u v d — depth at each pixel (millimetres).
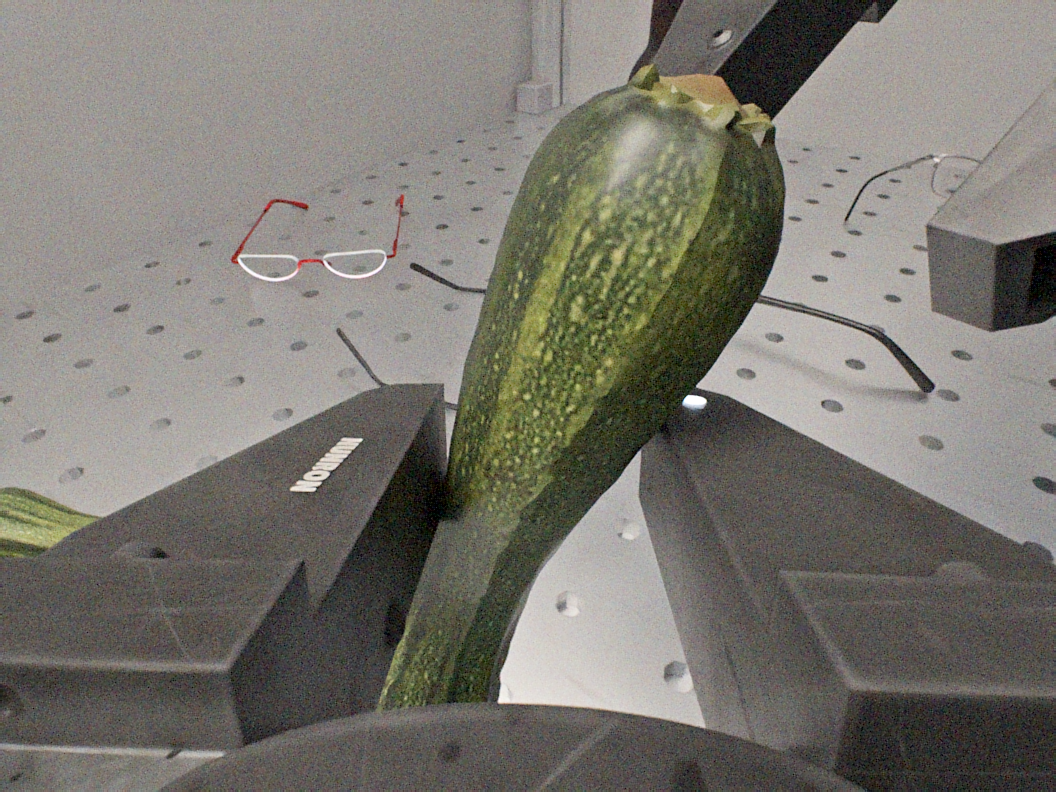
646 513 117
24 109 436
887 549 65
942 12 588
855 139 690
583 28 819
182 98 515
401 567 87
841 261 493
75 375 400
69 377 399
